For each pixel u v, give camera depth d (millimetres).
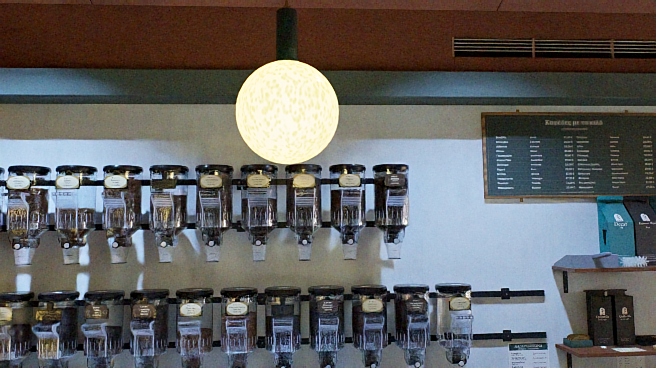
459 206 2781
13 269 2602
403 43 2846
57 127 2675
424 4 2831
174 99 2630
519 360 2729
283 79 1374
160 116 2715
